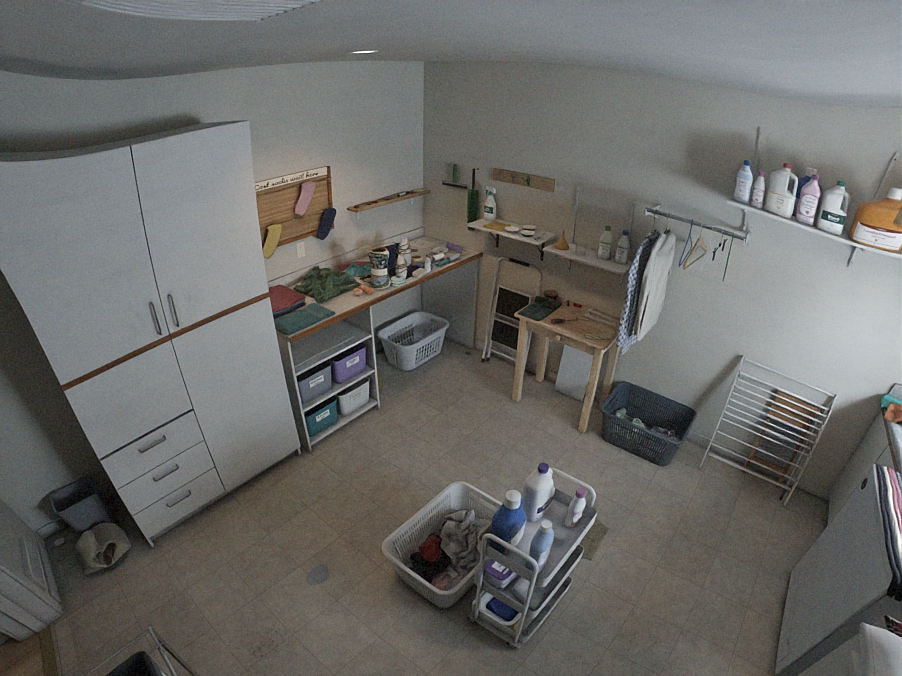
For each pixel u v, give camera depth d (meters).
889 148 1.775
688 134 2.434
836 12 0.532
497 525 1.664
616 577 2.290
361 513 2.665
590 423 3.415
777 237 2.326
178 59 1.341
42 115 1.650
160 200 1.765
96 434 1.818
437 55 2.577
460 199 3.732
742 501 2.688
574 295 3.428
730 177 2.379
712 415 3.049
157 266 1.865
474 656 1.916
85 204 1.496
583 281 3.334
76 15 0.673
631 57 1.608
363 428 3.315
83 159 1.431
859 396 2.269
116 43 0.905
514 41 1.538
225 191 2.016
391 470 2.979
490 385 3.800
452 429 3.340
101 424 1.830
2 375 1.830
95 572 2.043
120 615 1.864
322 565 2.327
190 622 1.898
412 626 2.051
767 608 1.989
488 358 4.067
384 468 2.992
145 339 1.925
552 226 3.313
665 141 2.547
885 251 1.733
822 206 1.896
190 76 2.085
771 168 2.189
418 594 2.217
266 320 2.480
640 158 2.699
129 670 1.116
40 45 0.960
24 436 1.976
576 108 2.816
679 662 1.803
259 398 2.610
